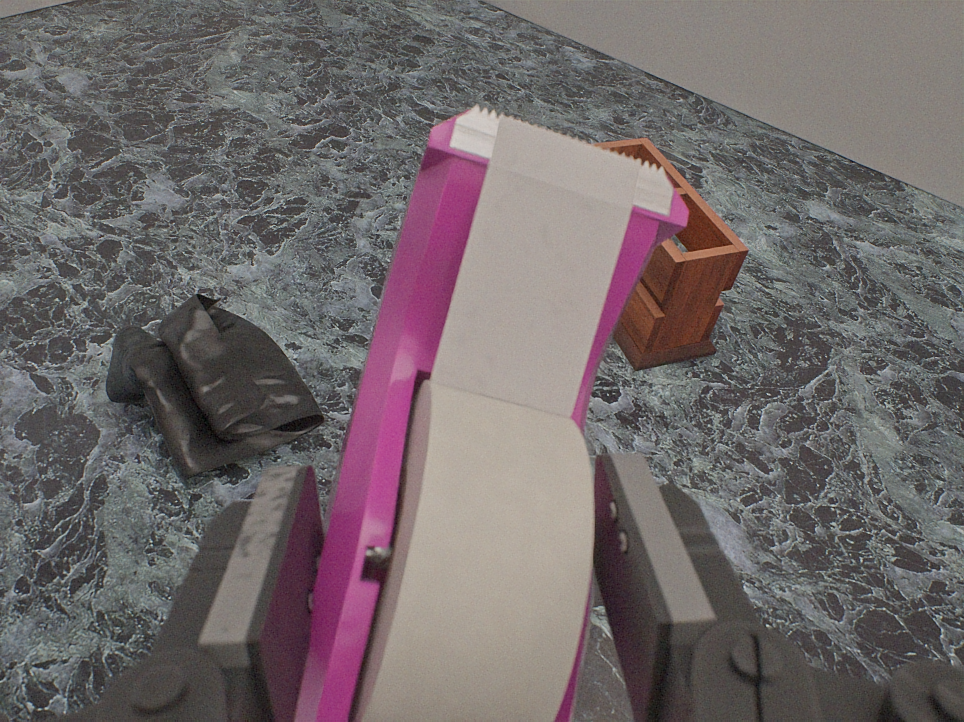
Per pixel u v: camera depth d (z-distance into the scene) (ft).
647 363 1.634
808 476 1.481
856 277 1.953
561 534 0.330
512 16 2.937
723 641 0.256
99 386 1.475
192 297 1.365
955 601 1.317
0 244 1.738
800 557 1.350
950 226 2.164
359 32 2.709
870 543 1.385
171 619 0.289
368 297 1.727
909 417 1.618
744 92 2.495
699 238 1.598
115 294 1.658
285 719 0.299
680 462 1.475
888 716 0.237
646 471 0.354
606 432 1.511
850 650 1.236
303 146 2.148
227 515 0.347
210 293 1.688
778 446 1.527
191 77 2.366
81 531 1.258
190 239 1.813
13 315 1.586
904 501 1.459
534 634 0.316
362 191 2.020
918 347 1.781
